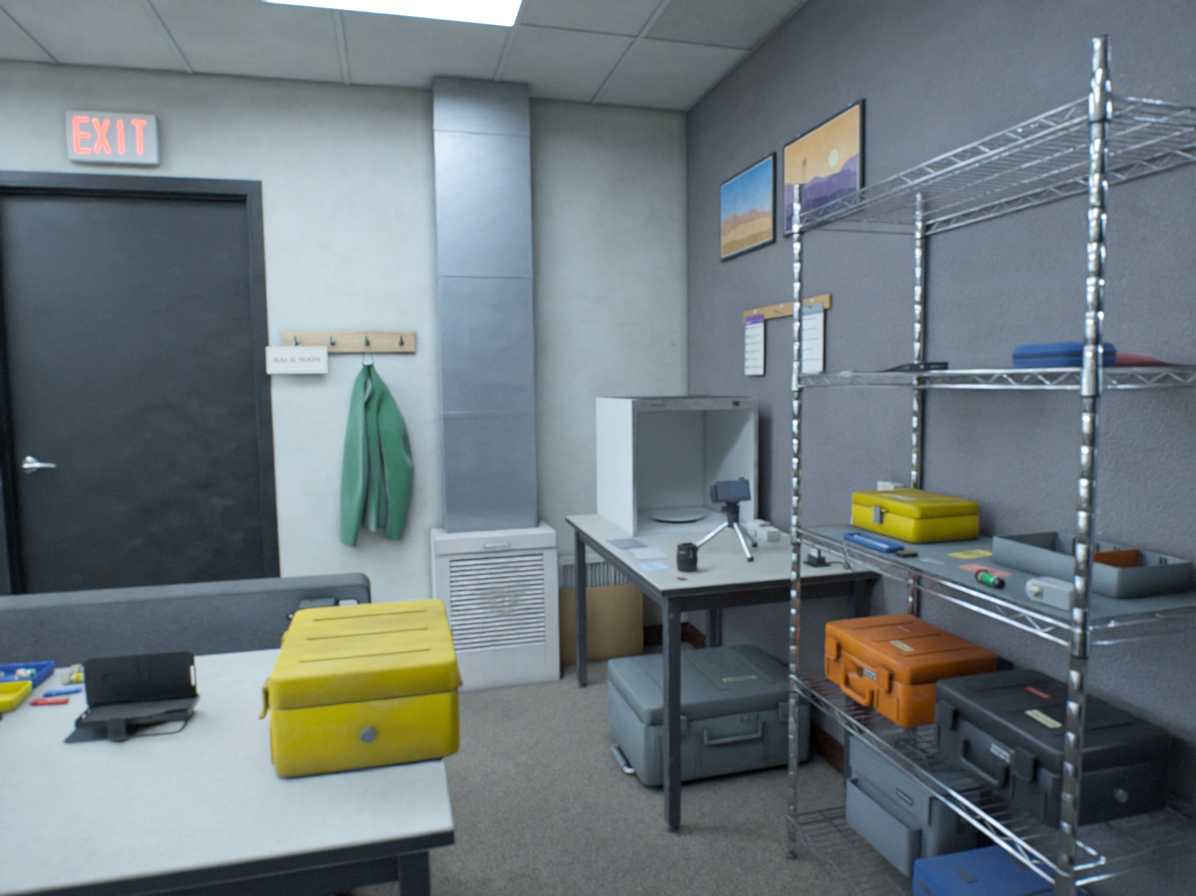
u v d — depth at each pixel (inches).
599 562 139.88
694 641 146.74
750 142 117.27
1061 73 62.57
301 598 67.24
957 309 75.61
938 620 79.89
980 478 73.43
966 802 54.96
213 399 127.38
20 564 121.13
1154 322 55.73
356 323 129.37
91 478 123.44
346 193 127.27
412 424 133.16
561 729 112.67
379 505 129.40
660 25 106.61
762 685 99.89
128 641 64.26
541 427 139.24
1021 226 67.41
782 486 111.56
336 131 126.06
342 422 130.06
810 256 101.83
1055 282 64.15
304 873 36.68
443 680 42.90
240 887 35.94
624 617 140.69
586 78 125.39
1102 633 60.87
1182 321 53.68
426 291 131.98
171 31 105.34
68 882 32.56
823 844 83.50
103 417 123.20
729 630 131.31
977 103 71.81
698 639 144.76
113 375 123.11
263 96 122.71
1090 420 44.11
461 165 125.28
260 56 114.34
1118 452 59.01
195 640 65.75
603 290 140.24
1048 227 64.60
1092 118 42.81
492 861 81.37
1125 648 58.90
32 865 33.68
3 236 117.41
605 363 141.45
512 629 128.81
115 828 36.65
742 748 97.27
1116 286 58.63
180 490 127.14
